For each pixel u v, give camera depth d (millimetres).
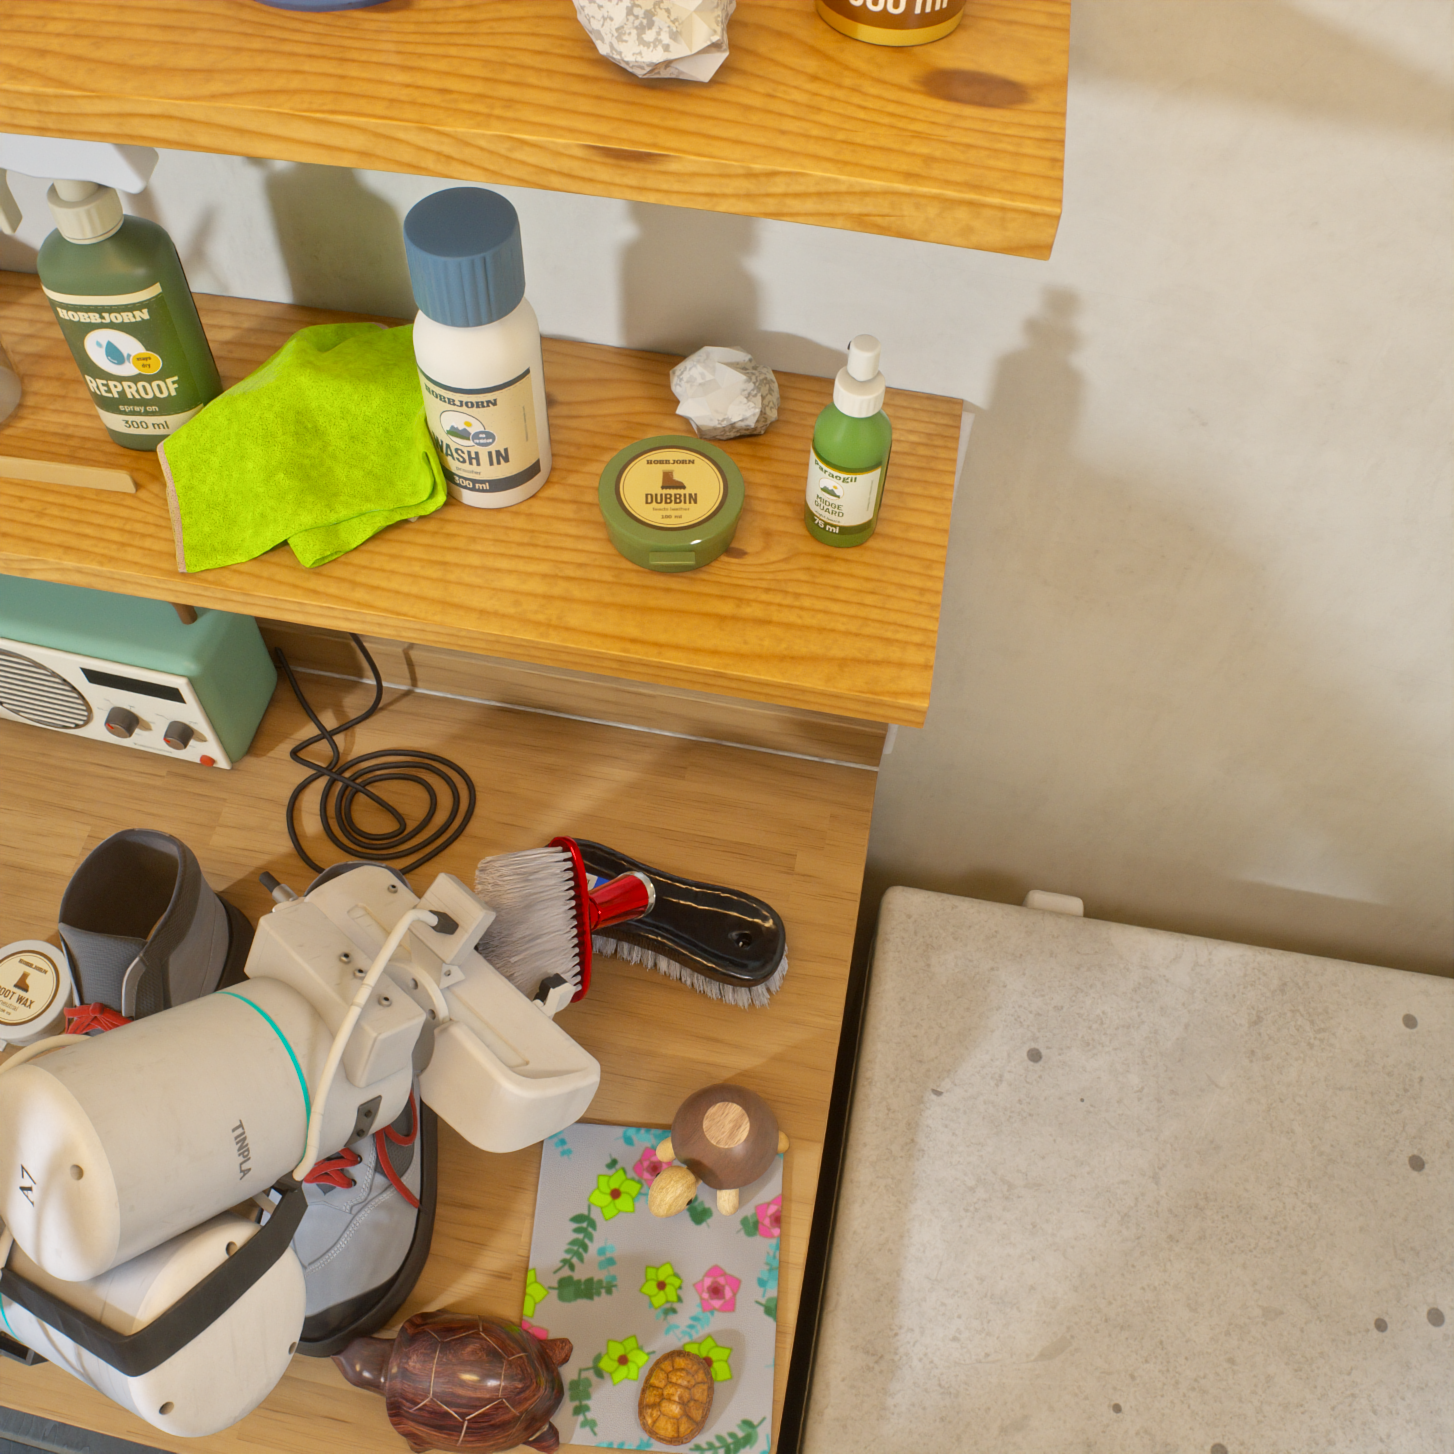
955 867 1300
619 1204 950
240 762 1138
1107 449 833
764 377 772
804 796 1132
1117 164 672
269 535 736
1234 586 910
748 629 726
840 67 493
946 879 1323
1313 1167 1024
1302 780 1079
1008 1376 942
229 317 848
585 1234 939
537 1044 769
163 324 711
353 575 740
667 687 1120
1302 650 950
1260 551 878
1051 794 1165
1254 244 693
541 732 1160
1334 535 853
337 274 830
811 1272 1186
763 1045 1019
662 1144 961
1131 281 728
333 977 677
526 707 1169
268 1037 648
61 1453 1635
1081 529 895
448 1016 756
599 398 814
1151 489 853
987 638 1008
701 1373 877
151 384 739
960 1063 1066
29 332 840
